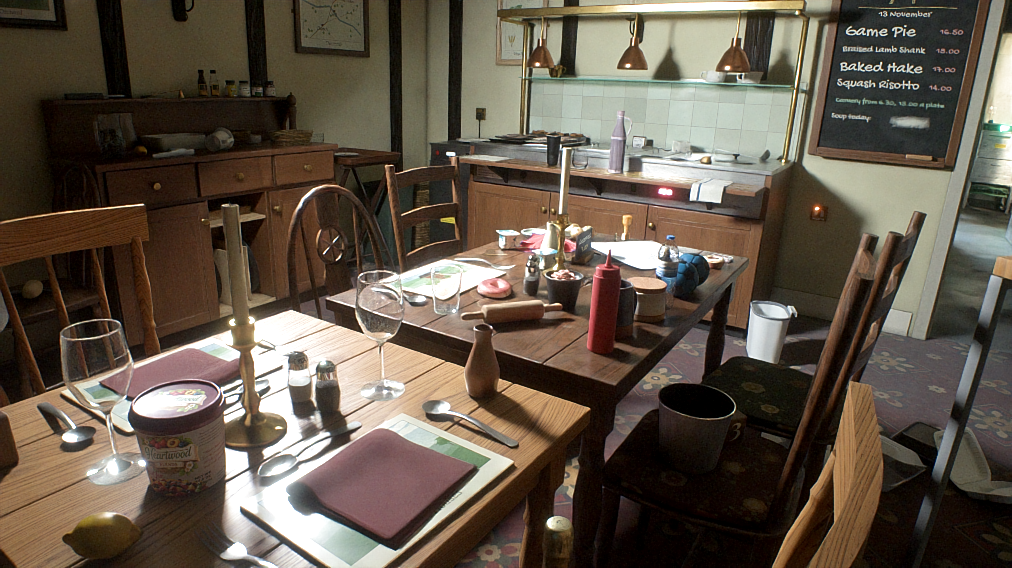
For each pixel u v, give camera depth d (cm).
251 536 68.9
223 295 321.3
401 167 469.5
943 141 303.7
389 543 68.0
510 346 123.0
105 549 62.5
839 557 37.7
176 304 285.3
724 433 128.9
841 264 346.0
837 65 321.8
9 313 119.4
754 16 338.4
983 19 281.0
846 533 39.7
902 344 323.7
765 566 116.8
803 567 65.1
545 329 132.3
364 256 400.6
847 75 320.4
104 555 62.6
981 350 110.1
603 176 314.8
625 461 135.2
